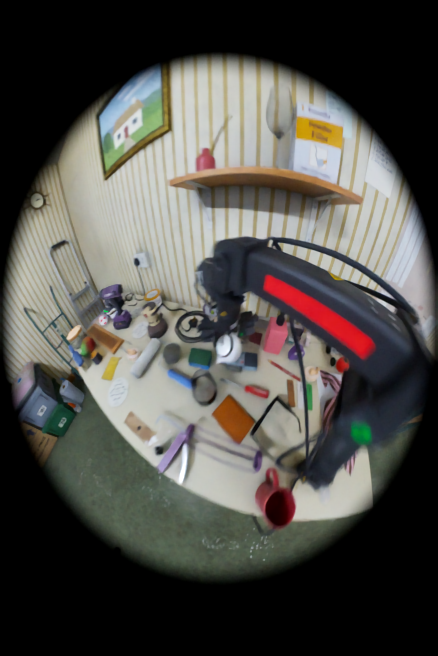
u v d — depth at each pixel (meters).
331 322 0.082
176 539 0.301
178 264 0.677
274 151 0.255
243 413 0.359
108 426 0.798
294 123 0.137
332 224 0.312
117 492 0.433
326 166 0.166
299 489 0.181
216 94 0.162
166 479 0.609
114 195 0.499
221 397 0.408
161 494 0.521
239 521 0.414
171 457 0.253
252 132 0.235
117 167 0.375
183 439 0.279
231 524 0.402
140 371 0.436
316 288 0.085
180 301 0.846
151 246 0.661
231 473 0.243
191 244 0.583
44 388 0.462
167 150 0.328
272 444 0.288
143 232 0.617
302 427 0.305
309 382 0.411
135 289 0.968
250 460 0.265
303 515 0.127
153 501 0.470
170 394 0.411
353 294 0.067
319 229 0.347
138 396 0.392
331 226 0.318
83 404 0.863
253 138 0.248
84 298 1.184
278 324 0.455
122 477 0.532
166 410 0.369
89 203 0.562
